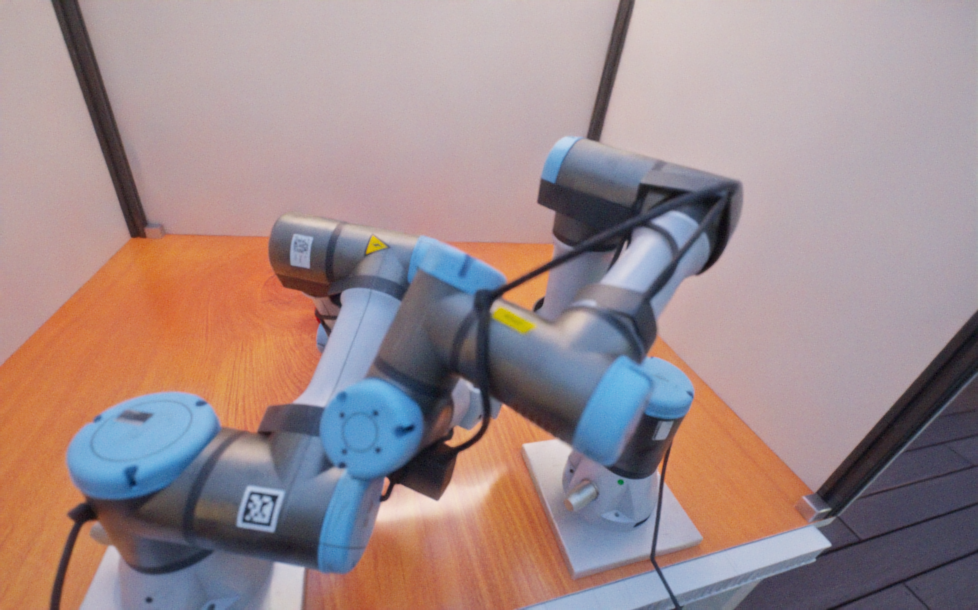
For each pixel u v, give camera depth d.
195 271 0.910
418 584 0.460
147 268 0.890
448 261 0.276
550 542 0.523
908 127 0.531
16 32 0.668
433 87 1.026
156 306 0.789
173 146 0.937
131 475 0.295
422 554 0.487
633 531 0.535
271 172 1.022
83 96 0.826
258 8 0.854
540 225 1.328
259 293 0.878
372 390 0.264
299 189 1.062
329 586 0.444
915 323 0.531
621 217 0.366
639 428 0.463
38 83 0.711
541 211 1.302
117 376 0.635
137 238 0.988
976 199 0.475
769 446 0.729
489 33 0.999
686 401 0.451
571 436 0.232
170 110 0.901
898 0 0.537
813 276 0.649
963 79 0.482
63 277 0.755
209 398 0.628
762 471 0.680
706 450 0.700
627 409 0.217
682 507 0.598
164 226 1.017
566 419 0.229
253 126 0.961
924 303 0.522
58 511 0.464
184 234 1.040
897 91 0.541
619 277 0.290
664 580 0.483
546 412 0.236
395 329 0.284
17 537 0.437
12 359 0.631
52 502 0.471
